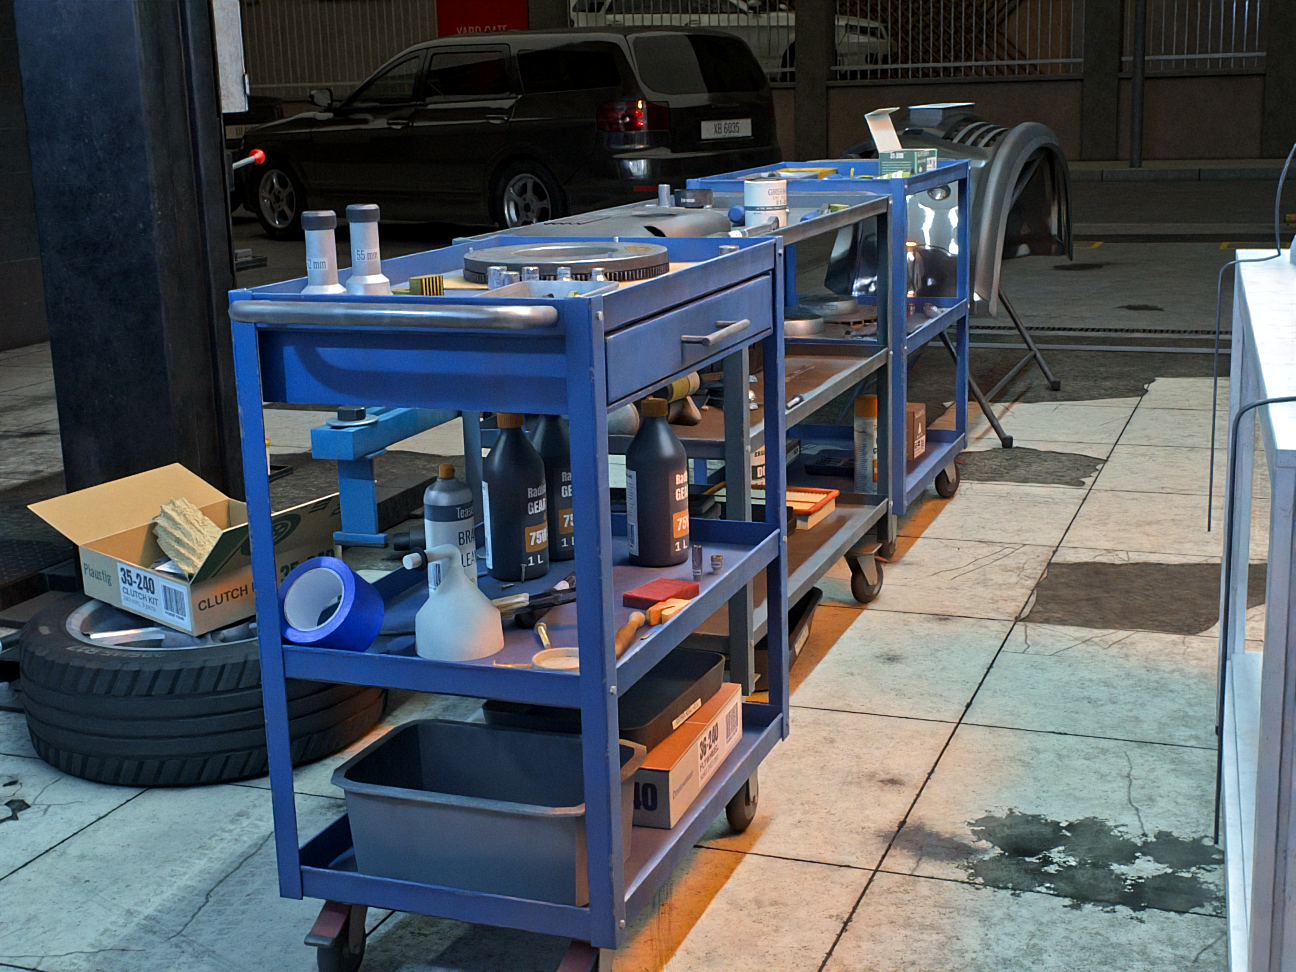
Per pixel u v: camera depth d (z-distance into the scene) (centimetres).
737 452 270.3
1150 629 348.5
